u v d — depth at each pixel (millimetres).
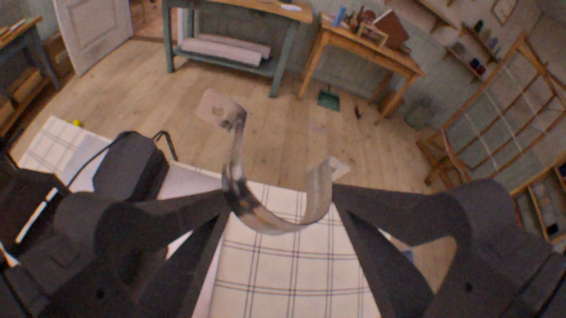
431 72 1624
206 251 61
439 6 1092
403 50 1320
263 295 221
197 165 1044
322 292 240
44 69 881
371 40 1219
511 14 764
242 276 232
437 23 1202
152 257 193
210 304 186
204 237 65
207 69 1616
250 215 67
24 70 616
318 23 1501
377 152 1538
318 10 1407
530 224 679
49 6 625
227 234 267
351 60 1737
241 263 244
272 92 1542
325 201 89
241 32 1641
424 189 1428
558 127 536
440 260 1003
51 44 744
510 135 1152
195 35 1674
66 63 1022
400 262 50
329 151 1391
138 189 217
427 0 1094
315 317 211
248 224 73
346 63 1772
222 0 930
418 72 1209
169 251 214
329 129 1539
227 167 75
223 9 1040
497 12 843
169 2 978
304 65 1861
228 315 189
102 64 1306
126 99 1160
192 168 317
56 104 881
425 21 1247
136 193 212
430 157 1685
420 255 1010
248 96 1524
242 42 1487
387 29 1132
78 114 931
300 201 336
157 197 256
